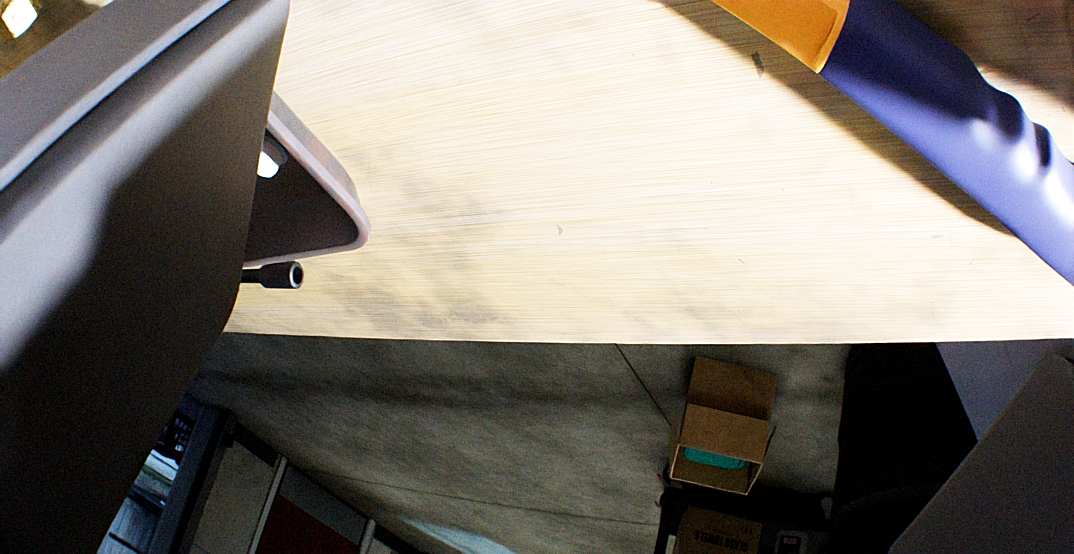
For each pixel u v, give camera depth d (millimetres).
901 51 203
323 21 295
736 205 314
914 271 311
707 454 2358
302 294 500
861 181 281
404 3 277
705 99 274
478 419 3284
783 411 2486
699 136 290
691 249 346
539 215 358
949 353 607
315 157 328
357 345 3041
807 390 2337
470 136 327
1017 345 569
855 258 317
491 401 3085
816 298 347
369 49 301
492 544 5107
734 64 257
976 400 651
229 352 3631
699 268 355
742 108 272
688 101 277
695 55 260
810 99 259
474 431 3416
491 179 347
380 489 4806
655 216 335
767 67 254
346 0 283
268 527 4821
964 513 67
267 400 4053
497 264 401
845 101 254
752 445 2196
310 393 3707
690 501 2921
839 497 1840
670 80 272
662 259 358
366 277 454
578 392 2790
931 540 70
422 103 319
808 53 215
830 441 2568
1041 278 287
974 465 68
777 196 302
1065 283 284
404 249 416
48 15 335
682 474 2452
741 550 2924
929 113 213
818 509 2899
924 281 314
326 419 3964
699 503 2914
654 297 384
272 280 461
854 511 1798
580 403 2860
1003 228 274
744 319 377
